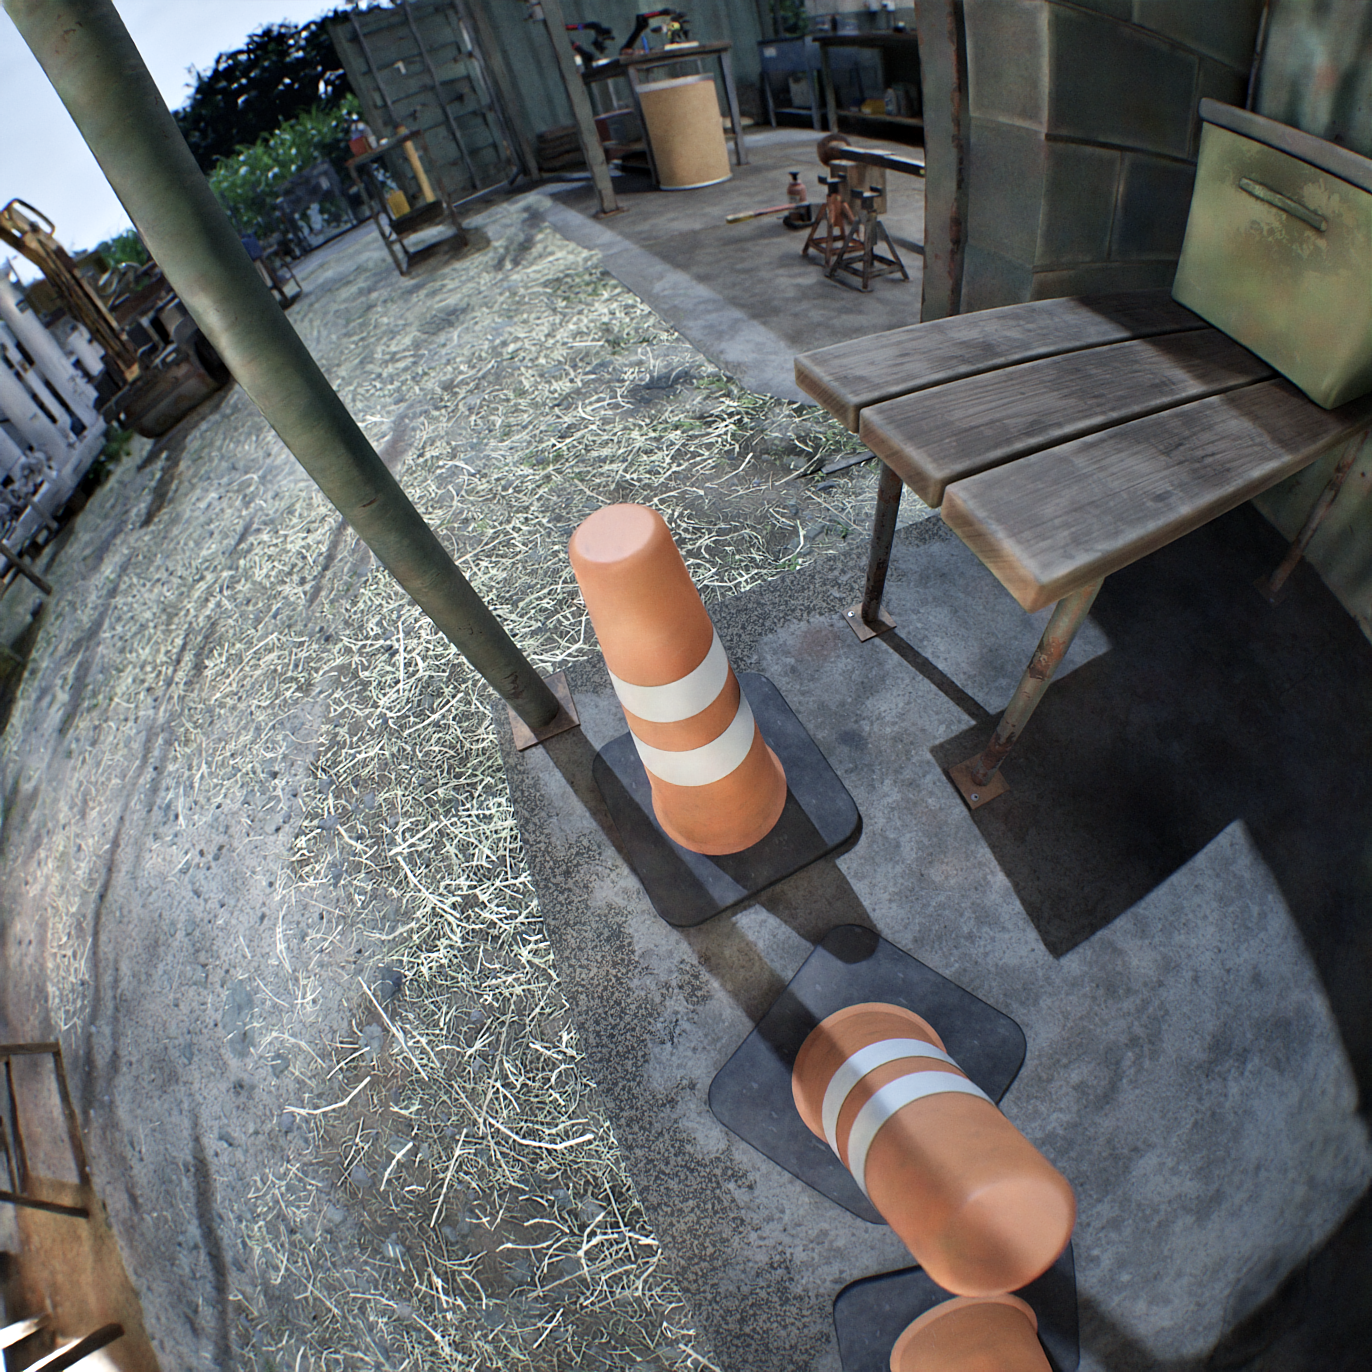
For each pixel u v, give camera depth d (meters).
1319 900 0.435
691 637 0.374
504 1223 0.477
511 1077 0.576
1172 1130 0.375
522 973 0.642
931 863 0.613
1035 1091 0.455
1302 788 0.514
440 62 2.836
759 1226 0.441
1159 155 0.407
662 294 1.552
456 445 1.297
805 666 0.780
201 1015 0.662
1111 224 0.513
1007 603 0.766
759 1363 0.338
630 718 0.458
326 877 0.758
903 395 0.383
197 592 1.285
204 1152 0.531
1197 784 0.571
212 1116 0.566
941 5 0.339
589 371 1.347
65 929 0.797
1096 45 0.270
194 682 1.079
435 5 2.303
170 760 0.969
